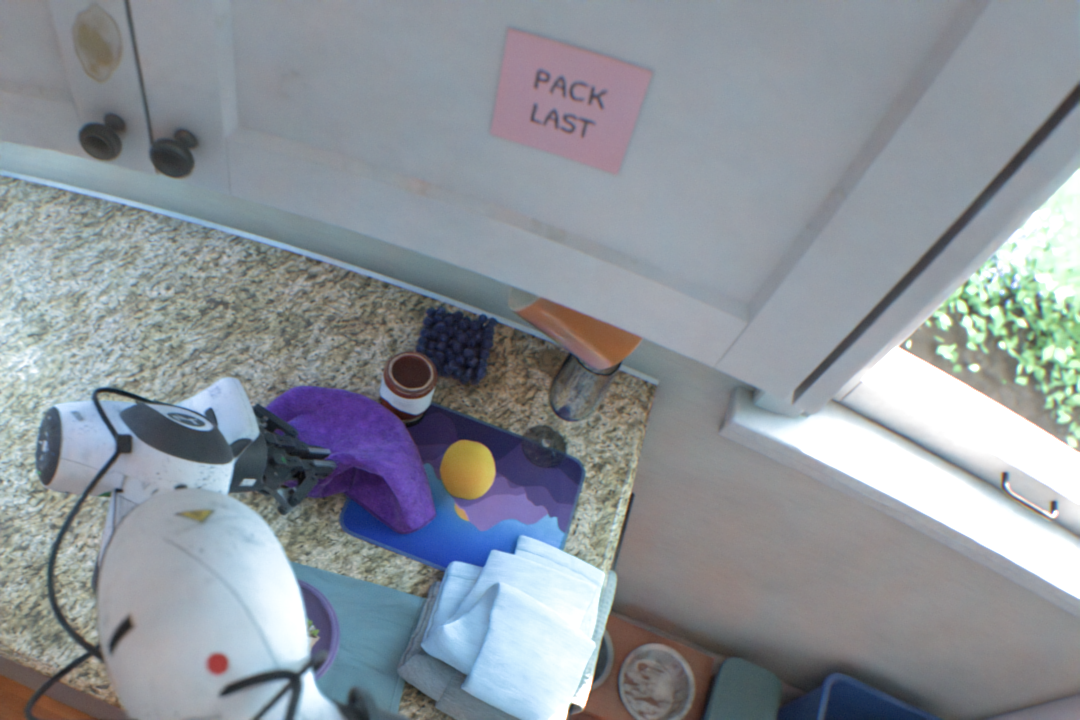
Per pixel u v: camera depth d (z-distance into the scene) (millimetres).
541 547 974
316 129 486
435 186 494
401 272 1064
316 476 939
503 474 1005
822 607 1375
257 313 1071
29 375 1046
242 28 427
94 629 950
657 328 520
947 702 1466
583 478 1004
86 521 987
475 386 1041
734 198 402
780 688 1597
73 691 1241
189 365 1048
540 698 873
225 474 686
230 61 453
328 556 975
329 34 412
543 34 361
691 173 401
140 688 375
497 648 878
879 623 1328
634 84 364
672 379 1028
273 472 872
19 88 529
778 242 414
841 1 270
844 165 346
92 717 1834
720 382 988
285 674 367
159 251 1103
